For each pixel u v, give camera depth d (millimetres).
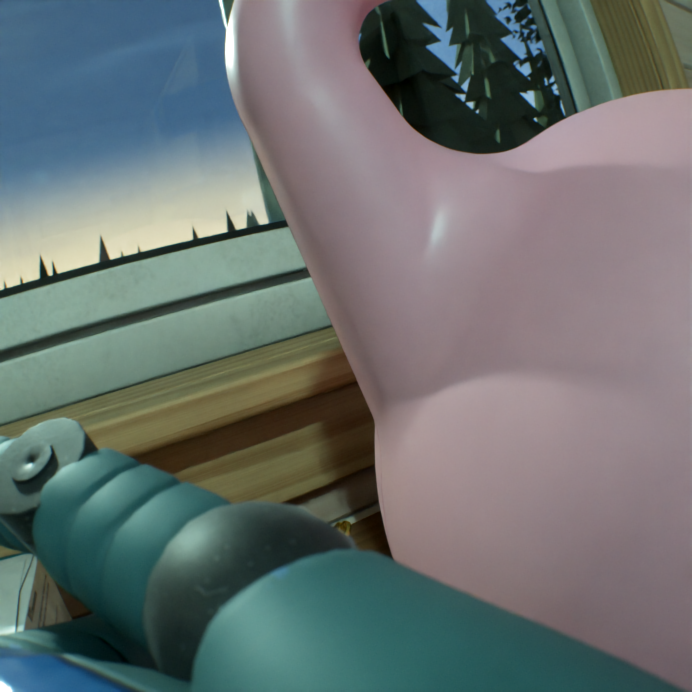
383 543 326
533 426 95
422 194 123
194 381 339
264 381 313
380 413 138
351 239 123
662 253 85
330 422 366
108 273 381
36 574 208
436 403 118
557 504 89
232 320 417
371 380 134
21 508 56
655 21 592
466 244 119
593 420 86
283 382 318
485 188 123
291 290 439
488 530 101
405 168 123
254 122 128
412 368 125
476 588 105
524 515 94
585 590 84
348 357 141
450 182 125
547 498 91
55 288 363
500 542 98
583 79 683
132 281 390
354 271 125
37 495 57
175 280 405
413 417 125
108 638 53
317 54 119
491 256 115
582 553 85
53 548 52
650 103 112
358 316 129
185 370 401
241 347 420
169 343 395
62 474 58
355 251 124
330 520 382
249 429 341
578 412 88
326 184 122
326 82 120
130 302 389
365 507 399
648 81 618
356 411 375
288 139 123
